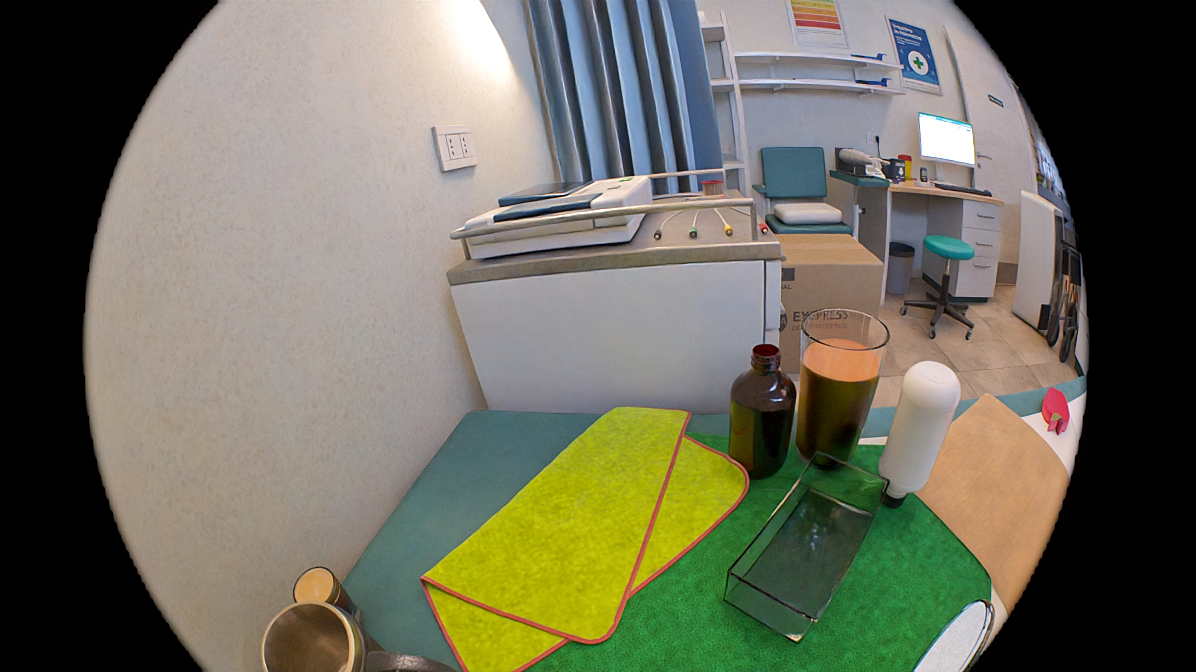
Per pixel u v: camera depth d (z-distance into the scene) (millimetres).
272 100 287
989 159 1602
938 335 1665
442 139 589
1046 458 219
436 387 599
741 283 453
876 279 1363
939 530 246
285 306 345
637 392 562
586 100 919
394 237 510
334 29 339
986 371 1295
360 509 426
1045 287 1197
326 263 398
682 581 293
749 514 339
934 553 229
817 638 213
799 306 1527
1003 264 1901
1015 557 159
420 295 568
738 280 452
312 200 370
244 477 279
